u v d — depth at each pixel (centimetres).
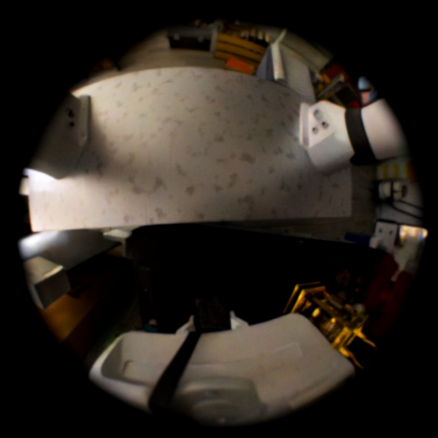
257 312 18.9
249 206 22.8
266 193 23.0
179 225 49.3
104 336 28.1
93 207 17.0
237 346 7.3
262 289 18.1
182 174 19.7
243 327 9.8
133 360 5.1
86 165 15.2
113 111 14.4
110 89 12.7
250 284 17.5
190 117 18.1
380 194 104.7
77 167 14.7
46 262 16.2
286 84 44.1
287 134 22.0
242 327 10.5
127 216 18.9
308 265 20.5
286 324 8.7
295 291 19.1
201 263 16.8
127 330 35.6
